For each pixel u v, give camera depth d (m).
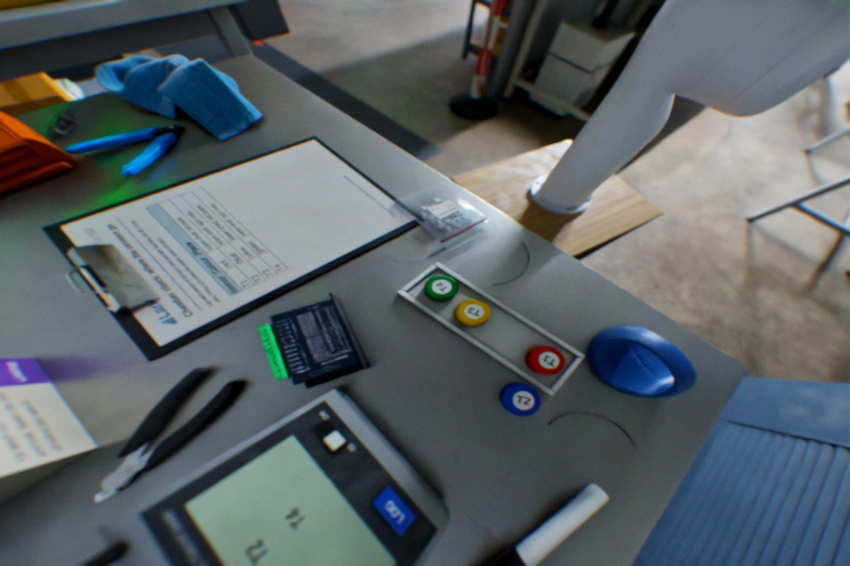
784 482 0.620
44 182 0.275
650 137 0.331
